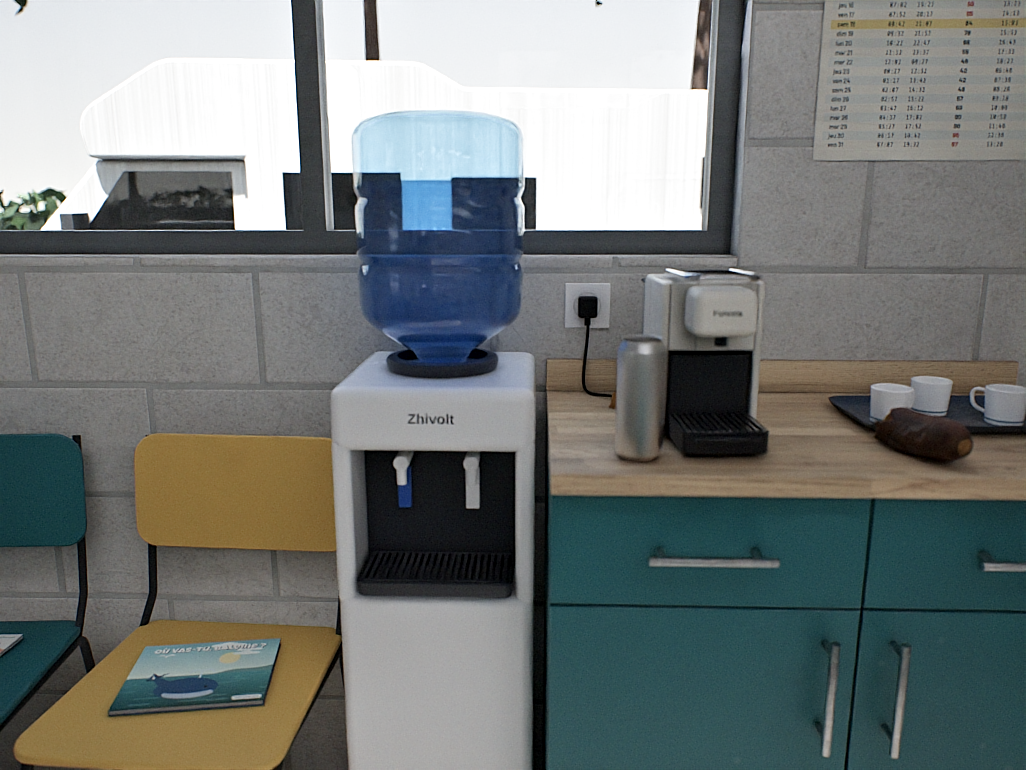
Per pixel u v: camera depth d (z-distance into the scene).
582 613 1.148
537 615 1.669
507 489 1.344
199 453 1.545
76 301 1.560
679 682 1.166
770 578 1.126
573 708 1.181
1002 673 1.145
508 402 1.201
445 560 1.332
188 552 1.667
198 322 1.561
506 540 1.364
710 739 1.184
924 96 1.422
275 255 1.559
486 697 1.308
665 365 1.104
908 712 1.163
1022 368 1.521
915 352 1.522
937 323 1.509
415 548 1.373
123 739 1.238
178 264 1.537
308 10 1.495
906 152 1.444
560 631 1.155
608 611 1.146
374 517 1.364
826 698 1.120
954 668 1.146
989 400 1.287
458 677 1.302
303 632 1.545
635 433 1.107
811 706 1.167
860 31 1.403
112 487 1.641
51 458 1.554
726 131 1.515
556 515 1.117
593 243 1.568
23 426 1.620
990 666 1.143
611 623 1.150
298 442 1.526
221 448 1.541
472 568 1.304
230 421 1.602
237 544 1.558
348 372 1.571
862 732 1.173
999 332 1.508
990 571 1.112
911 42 1.404
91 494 1.648
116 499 1.647
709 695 1.169
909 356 1.524
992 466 1.099
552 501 1.113
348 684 1.315
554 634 1.157
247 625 1.571
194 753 1.207
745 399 1.221
